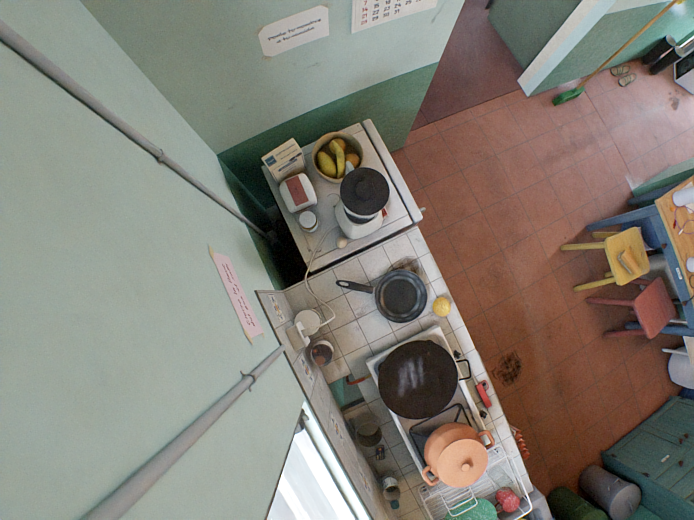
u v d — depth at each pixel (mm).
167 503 245
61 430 186
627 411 2138
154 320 381
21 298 201
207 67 838
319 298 1377
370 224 1259
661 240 1619
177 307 456
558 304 2206
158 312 398
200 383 417
